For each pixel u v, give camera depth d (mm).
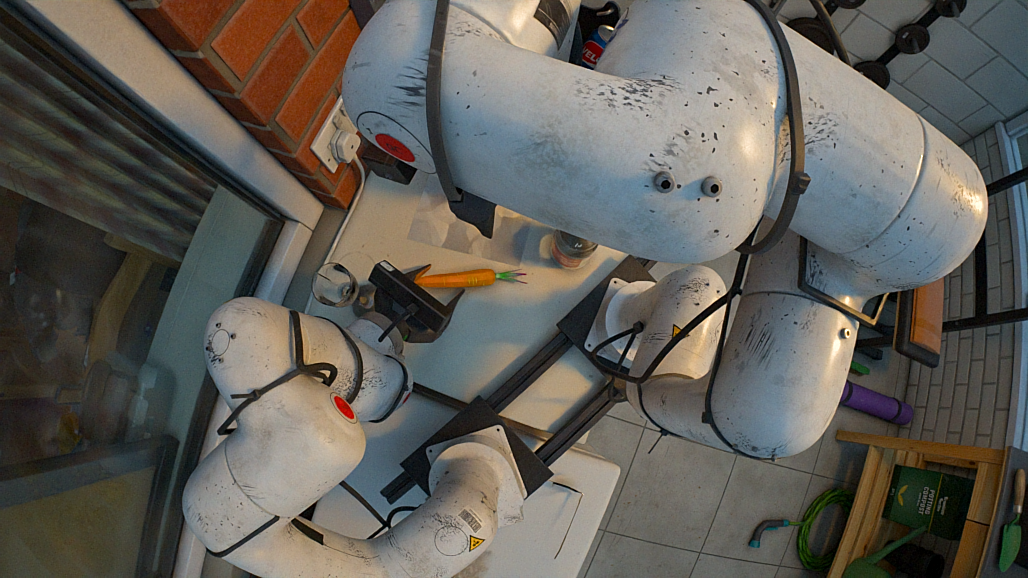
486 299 710
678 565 1383
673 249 133
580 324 665
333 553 308
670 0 126
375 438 704
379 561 337
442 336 696
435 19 115
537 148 117
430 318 543
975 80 1116
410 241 732
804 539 1356
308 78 485
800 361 181
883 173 115
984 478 719
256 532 225
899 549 1064
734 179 112
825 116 116
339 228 739
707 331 382
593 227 140
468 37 116
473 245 731
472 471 472
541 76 112
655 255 142
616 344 584
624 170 114
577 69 114
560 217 145
